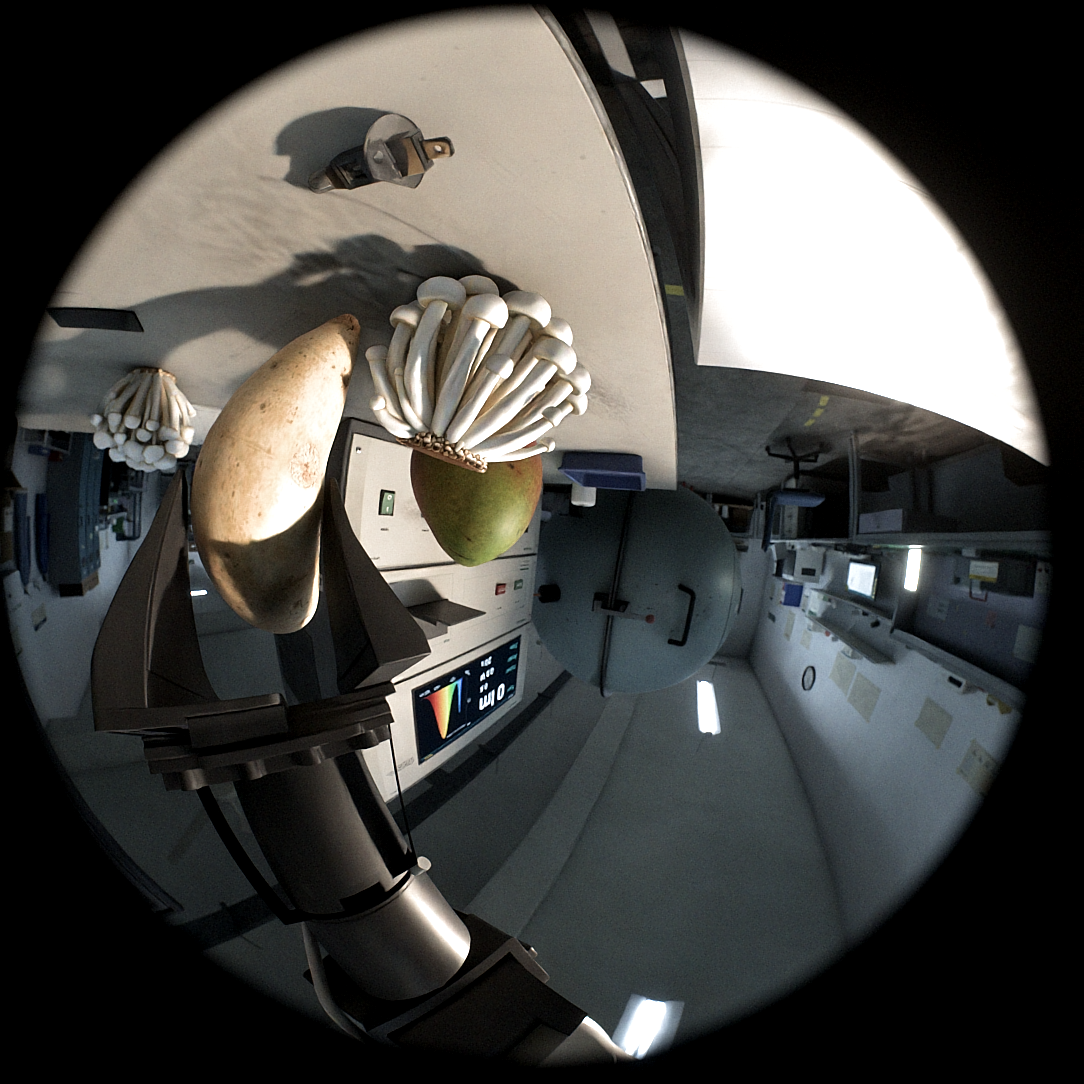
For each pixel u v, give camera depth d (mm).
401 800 73
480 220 61
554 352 89
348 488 286
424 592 407
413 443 108
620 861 1195
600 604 838
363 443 294
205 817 513
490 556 195
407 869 53
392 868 51
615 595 851
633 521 923
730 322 92
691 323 127
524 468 185
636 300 97
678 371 1231
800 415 1202
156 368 84
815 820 936
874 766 675
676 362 1155
